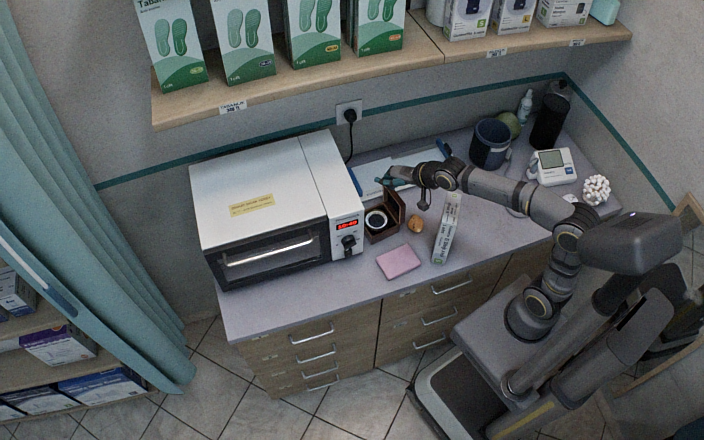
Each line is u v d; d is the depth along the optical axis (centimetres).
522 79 157.2
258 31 89.7
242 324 123.4
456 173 102.6
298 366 160.0
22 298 111.6
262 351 138.5
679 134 115.6
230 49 90.6
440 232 122.1
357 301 128.0
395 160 156.2
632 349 80.9
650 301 86.9
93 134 113.6
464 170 102.2
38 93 90.8
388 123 153.1
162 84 95.1
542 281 103.8
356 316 140.5
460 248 138.1
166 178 137.1
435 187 108.9
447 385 173.4
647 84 122.5
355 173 152.7
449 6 102.7
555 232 89.5
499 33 111.1
